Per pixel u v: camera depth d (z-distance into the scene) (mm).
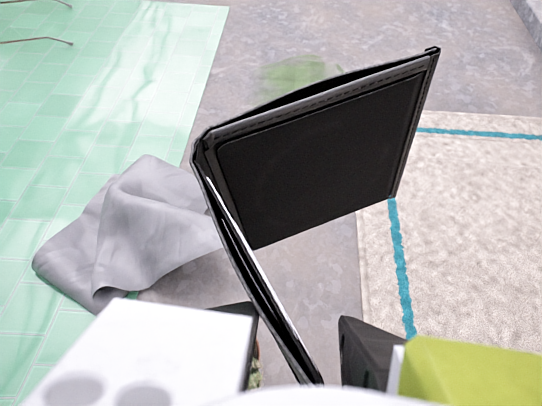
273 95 683
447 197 545
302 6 888
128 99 662
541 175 577
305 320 435
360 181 223
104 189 523
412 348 58
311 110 163
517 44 810
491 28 848
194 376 60
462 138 622
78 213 515
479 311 444
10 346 410
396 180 241
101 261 453
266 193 197
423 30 835
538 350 420
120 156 580
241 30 815
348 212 249
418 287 460
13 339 414
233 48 772
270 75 718
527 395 50
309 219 237
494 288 462
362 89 163
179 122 630
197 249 440
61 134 605
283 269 473
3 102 648
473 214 529
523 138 626
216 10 862
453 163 587
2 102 648
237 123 153
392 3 908
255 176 182
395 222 516
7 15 819
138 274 455
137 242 462
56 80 688
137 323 71
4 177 549
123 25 809
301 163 187
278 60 751
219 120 638
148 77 702
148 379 59
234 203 195
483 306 448
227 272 469
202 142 153
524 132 635
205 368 62
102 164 569
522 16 872
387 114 181
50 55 735
